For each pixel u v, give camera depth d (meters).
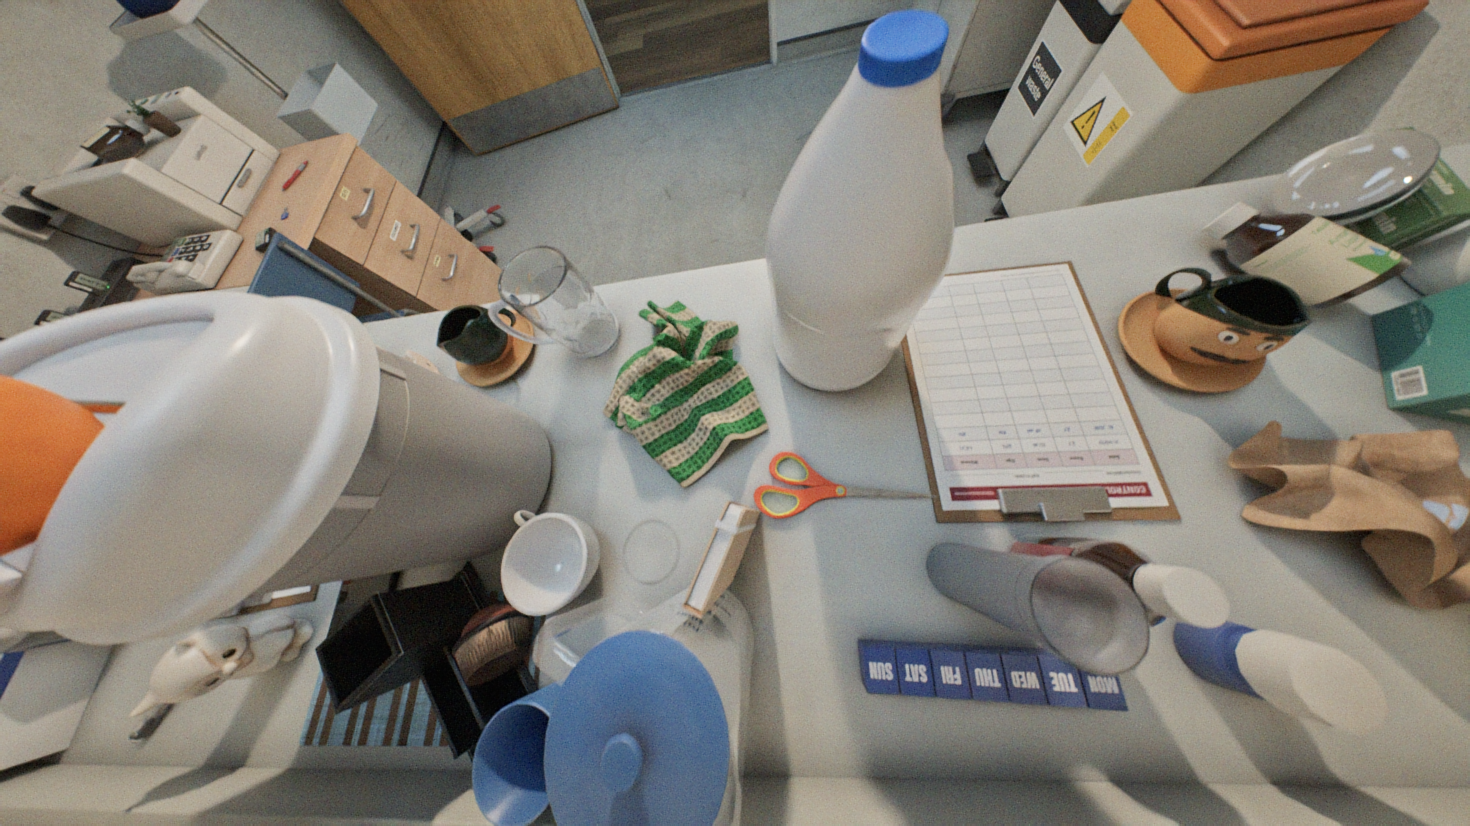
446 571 0.411
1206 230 0.388
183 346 0.218
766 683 0.327
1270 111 0.854
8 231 0.900
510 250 1.892
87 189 0.874
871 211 0.197
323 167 1.066
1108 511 0.323
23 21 0.948
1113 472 0.338
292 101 1.236
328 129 1.232
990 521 0.342
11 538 0.149
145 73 1.134
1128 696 0.287
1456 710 0.258
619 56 2.378
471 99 1.968
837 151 0.190
